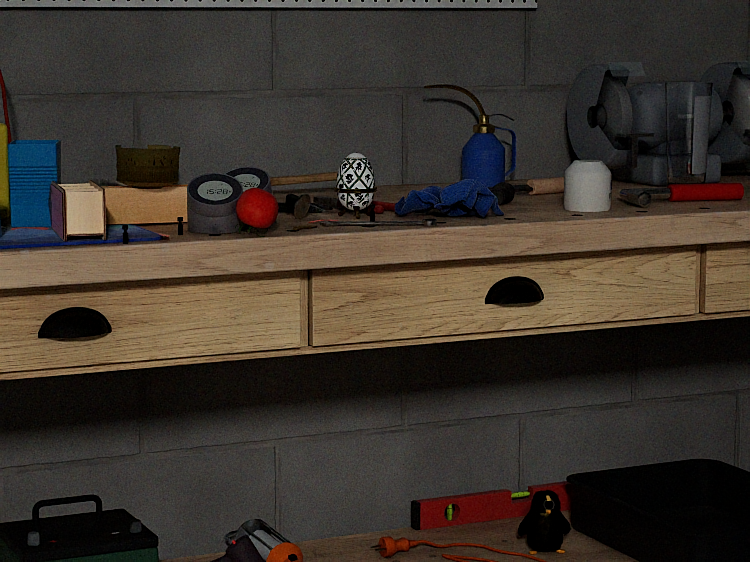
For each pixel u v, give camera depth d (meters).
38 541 2.661
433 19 3.307
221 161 3.168
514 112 3.405
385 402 3.372
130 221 2.666
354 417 3.349
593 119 3.302
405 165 3.323
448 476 3.452
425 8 3.297
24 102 3.006
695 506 3.491
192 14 3.109
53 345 2.498
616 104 3.236
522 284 2.787
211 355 2.615
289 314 2.644
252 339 2.624
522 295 2.778
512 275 2.796
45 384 3.087
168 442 3.198
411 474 3.417
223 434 3.241
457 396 3.436
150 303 2.550
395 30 3.277
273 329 2.636
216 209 2.560
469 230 2.689
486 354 3.451
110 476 3.160
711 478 3.482
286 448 3.298
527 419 3.510
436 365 3.408
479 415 3.463
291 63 3.199
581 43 3.447
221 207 2.559
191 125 3.136
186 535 3.237
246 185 2.693
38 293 2.478
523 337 3.481
